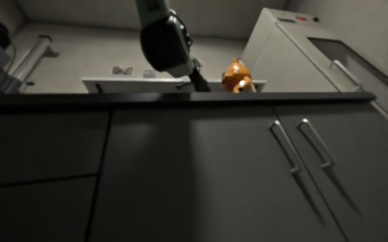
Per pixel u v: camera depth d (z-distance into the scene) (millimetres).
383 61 976
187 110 394
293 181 331
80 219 234
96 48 1350
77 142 299
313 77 831
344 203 322
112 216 242
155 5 304
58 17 1426
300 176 341
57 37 1345
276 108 458
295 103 489
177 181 290
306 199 313
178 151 325
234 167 326
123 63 1297
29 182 254
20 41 1236
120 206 252
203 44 1713
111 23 1541
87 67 1197
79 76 1130
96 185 270
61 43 1308
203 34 1799
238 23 1761
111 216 242
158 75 1286
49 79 1067
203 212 267
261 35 1243
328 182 344
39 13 1377
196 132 360
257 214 281
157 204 262
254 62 1351
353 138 441
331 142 417
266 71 1201
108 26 1559
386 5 953
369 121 501
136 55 1391
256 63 1323
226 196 289
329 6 1272
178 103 386
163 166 301
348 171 371
